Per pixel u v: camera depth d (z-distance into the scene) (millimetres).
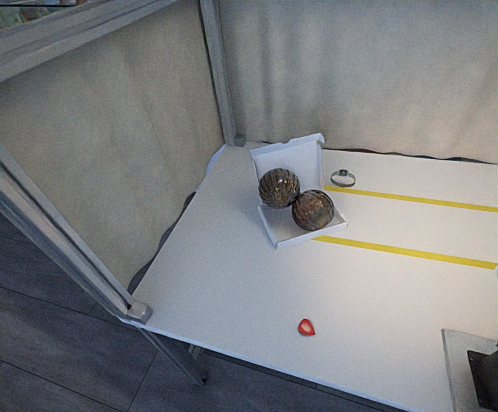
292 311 644
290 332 611
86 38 442
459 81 814
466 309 612
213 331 628
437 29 750
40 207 417
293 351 584
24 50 368
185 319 653
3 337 1419
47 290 1594
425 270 686
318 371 554
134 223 692
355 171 975
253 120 1096
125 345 1336
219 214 886
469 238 740
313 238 786
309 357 573
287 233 803
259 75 974
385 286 666
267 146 772
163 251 801
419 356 556
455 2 698
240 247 787
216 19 845
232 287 701
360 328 604
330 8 784
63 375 1266
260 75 973
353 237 776
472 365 523
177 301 687
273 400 1128
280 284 695
